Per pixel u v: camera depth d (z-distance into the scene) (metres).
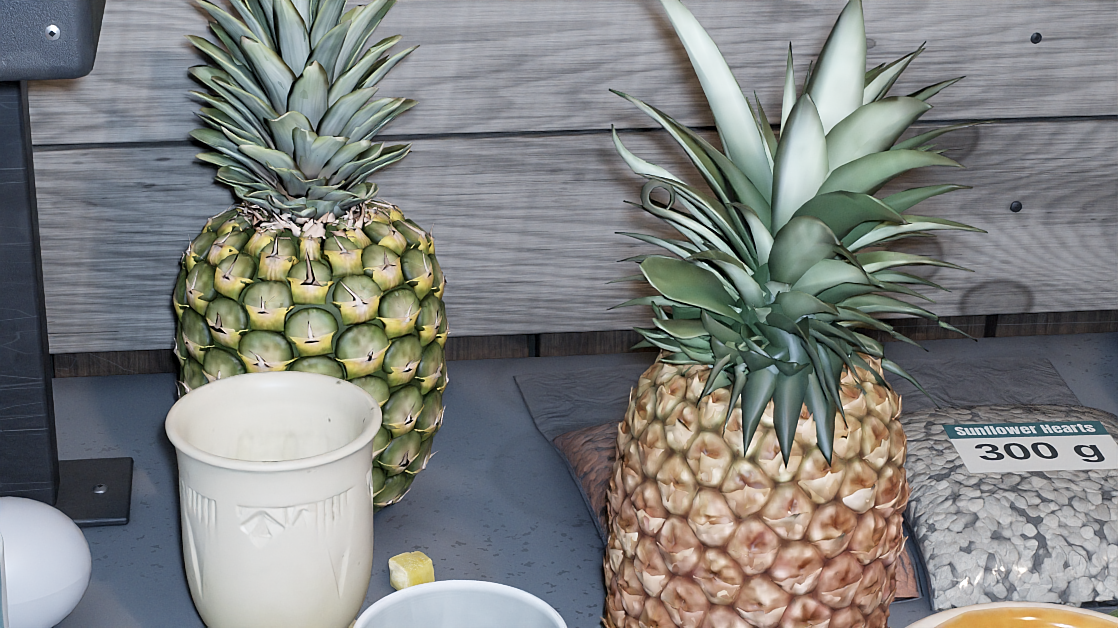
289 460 0.821
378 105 0.929
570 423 1.121
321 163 0.937
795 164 0.757
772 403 0.781
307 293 0.928
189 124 1.097
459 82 1.110
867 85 0.761
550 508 1.035
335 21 0.923
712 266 0.816
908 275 0.816
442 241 1.146
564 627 0.816
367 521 0.866
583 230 1.155
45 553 0.888
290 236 0.949
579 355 1.201
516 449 1.092
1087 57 1.157
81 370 1.168
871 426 0.795
